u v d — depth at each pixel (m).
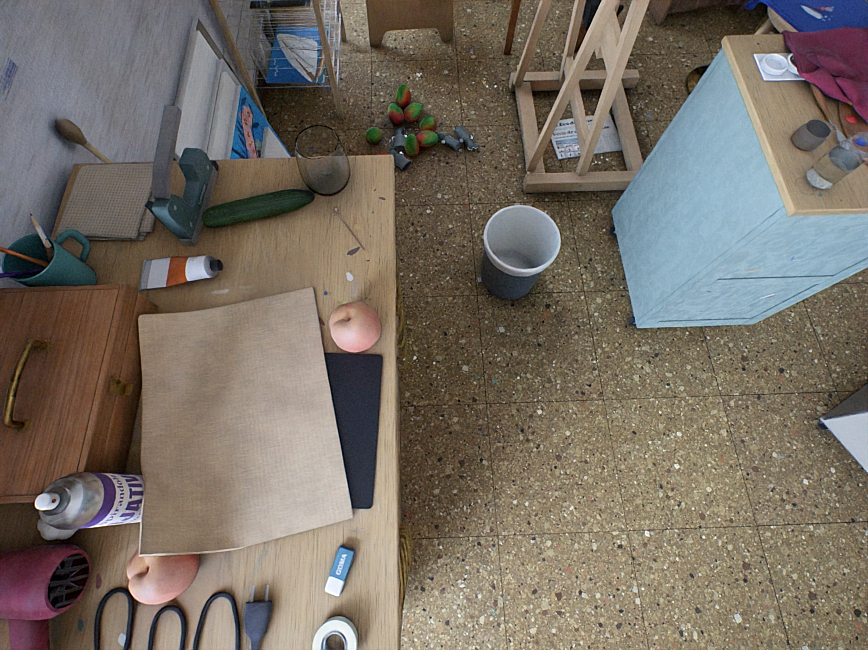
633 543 1.325
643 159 1.835
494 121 1.909
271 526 0.608
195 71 1.299
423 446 1.426
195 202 0.760
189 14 1.349
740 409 1.467
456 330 1.568
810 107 0.938
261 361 0.692
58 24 0.842
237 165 0.837
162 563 0.531
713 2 2.086
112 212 0.786
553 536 1.332
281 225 0.789
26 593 0.514
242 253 0.769
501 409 1.468
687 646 1.233
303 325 0.715
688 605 1.268
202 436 0.650
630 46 1.212
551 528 1.340
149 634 0.565
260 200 0.762
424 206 1.754
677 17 2.140
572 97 1.726
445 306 1.601
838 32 0.990
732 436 1.436
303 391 0.675
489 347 1.545
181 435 0.648
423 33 2.103
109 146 0.974
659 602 1.271
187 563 0.550
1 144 0.718
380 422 0.666
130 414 0.655
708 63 2.030
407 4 1.905
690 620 1.255
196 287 0.746
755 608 1.265
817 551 1.317
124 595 0.586
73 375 0.605
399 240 1.699
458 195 1.773
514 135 1.882
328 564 0.598
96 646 0.561
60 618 0.576
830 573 1.296
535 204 1.757
